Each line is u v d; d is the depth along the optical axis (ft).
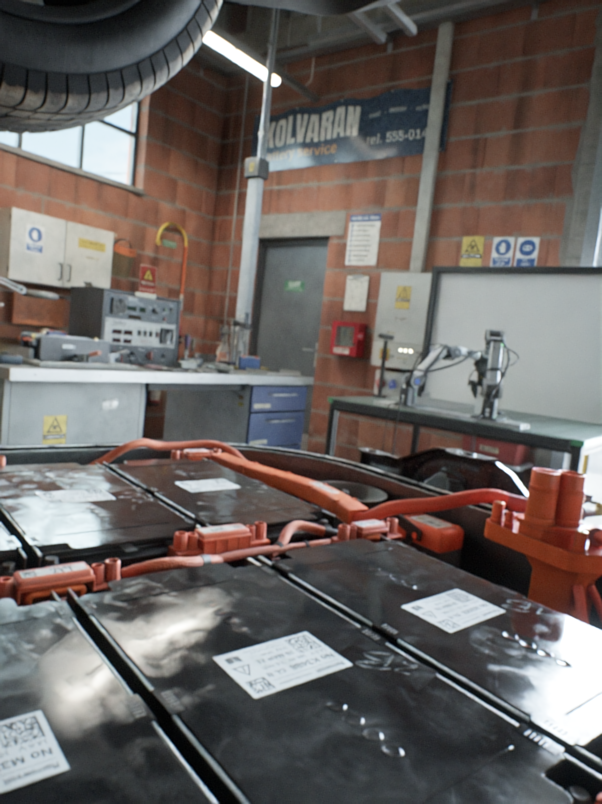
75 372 8.237
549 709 1.220
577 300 11.549
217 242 19.850
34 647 1.247
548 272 11.749
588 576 2.161
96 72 3.108
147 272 18.079
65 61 2.991
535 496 2.171
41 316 15.308
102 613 1.424
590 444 8.475
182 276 19.011
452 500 2.500
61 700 1.084
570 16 13.300
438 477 11.223
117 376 8.795
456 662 1.370
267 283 19.247
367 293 16.445
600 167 12.069
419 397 13.307
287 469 3.666
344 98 16.757
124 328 10.658
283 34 17.979
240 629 1.417
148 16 3.218
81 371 8.309
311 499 2.833
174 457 3.275
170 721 1.076
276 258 19.008
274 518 2.329
